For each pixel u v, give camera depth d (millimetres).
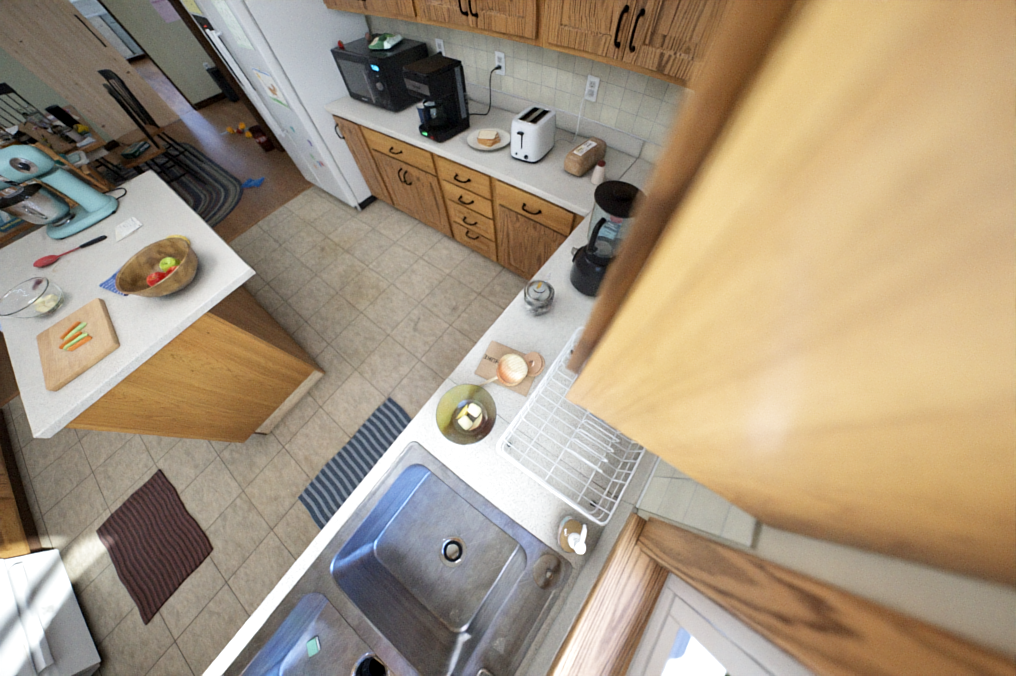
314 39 1497
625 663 417
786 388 125
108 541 1254
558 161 1386
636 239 149
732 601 261
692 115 91
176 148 2921
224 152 3091
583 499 700
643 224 139
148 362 906
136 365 859
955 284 61
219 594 1193
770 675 253
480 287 2109
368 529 710
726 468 235
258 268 2187
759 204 78
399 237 2348
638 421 277
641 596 463
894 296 72
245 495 1412
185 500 1379
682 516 437
